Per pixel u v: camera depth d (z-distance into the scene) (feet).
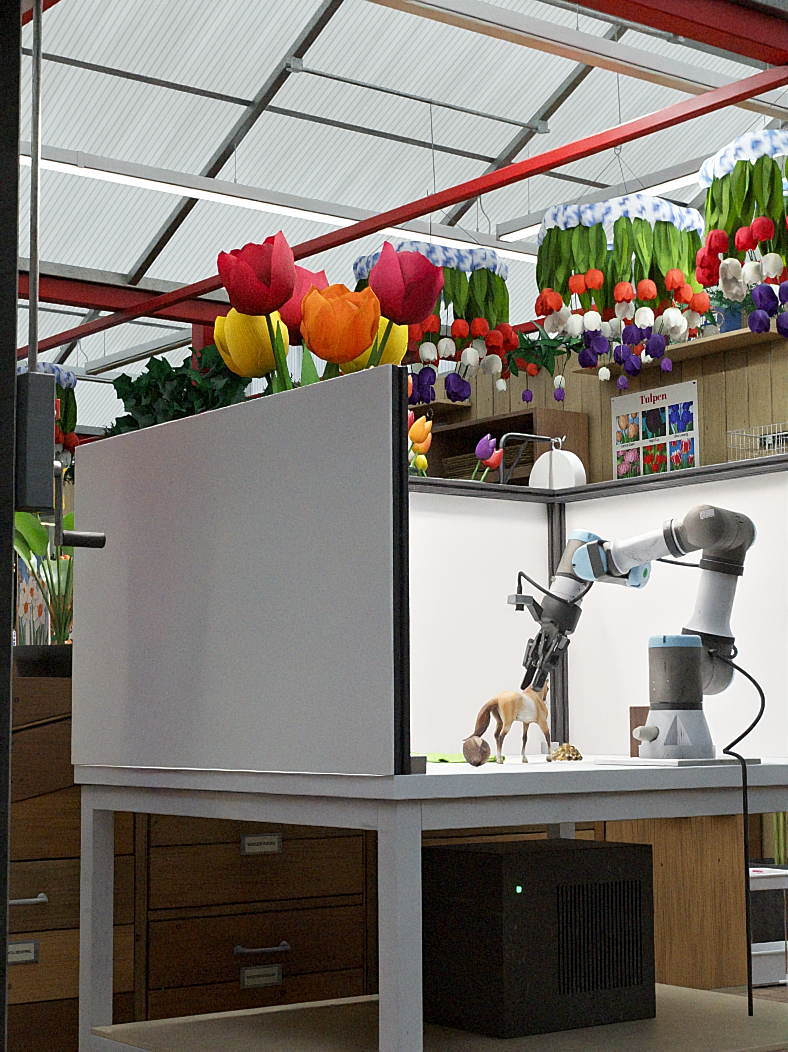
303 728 9.100
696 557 12.452
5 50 10.035
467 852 10.677
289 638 9.246
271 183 22.123
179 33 19.520
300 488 9.242
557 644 10.663
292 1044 10.196
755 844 23.022
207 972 11.977
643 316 18.901
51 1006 11.293
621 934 10.919
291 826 12.467
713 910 14.859
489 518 13.219
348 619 8.844
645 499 12.877
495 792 8.864
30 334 9.784
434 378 20.555
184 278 23.277
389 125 21.802
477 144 22.586
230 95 20.577
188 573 10.086
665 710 10.029
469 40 20.899
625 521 13.026
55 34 19.033
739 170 16.393
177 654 10.132
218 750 9.731
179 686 10.095
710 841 14.905
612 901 10.898
